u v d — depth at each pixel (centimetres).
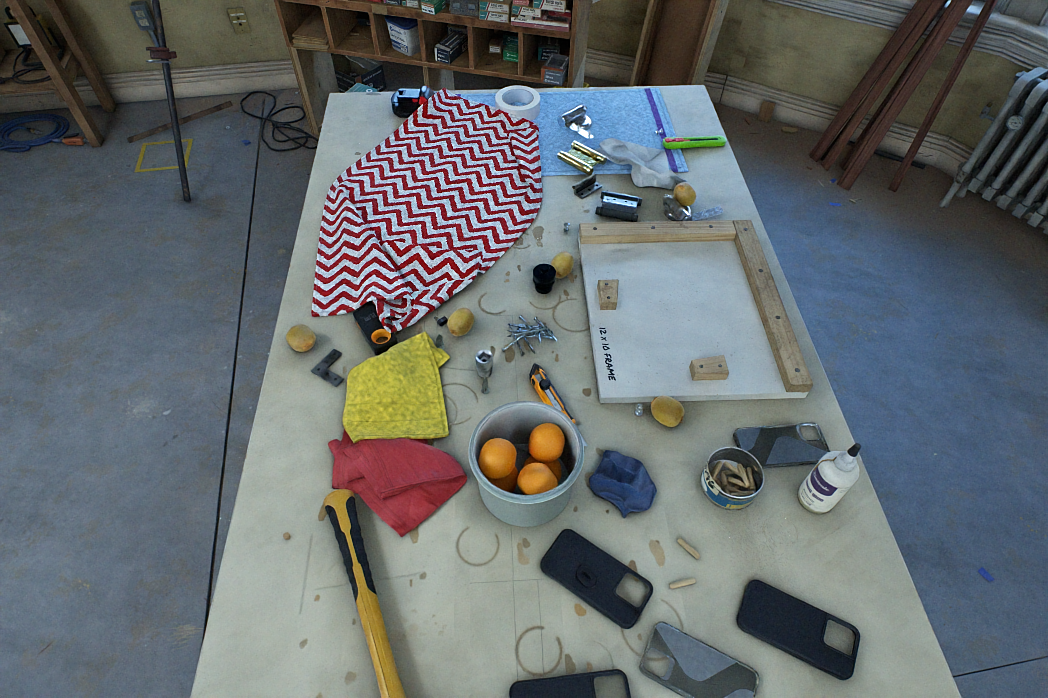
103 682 163.3
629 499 101.0
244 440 206.0
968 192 285.7
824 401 113.9
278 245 260.7
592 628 90.3
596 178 151.4
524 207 142.5
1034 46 246.1
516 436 105.9
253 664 87.1
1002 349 231.8
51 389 217.2
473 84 335.4
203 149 299.1
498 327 123.5
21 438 205.7
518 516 95.9
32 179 284.6
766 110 313.9
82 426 208.6
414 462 102.4
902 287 250.0
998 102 266.4
